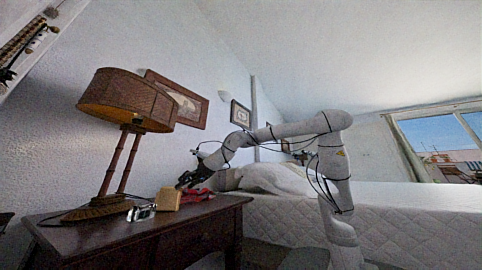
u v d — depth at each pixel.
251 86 2.561
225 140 0.527
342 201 0.521
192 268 0.919
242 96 2.164
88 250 0.278
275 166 1.222
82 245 0.292
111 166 0.561
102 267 0.316
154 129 0.886
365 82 2.575
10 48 0.350
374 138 3.164
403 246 0.611
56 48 0.673
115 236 0.331
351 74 2.447
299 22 1.810
